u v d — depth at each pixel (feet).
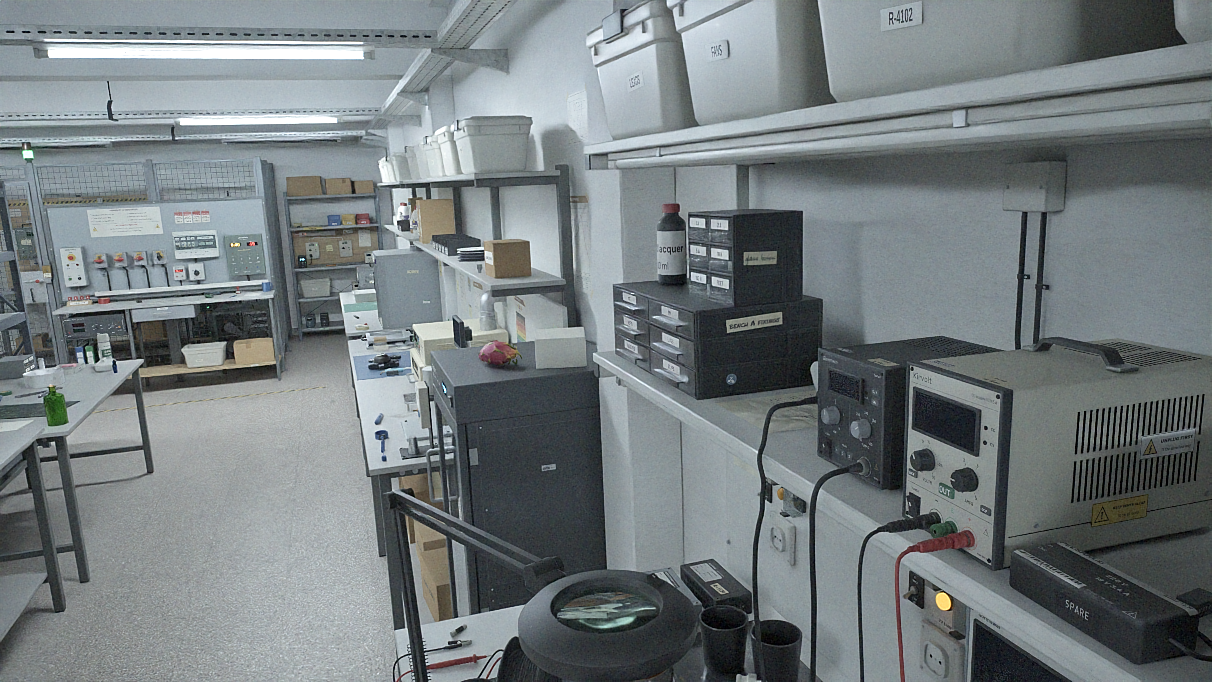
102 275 26.444
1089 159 3.183
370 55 11.452
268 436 21.129
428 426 9.741
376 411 11.825
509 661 4.129
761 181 5.570
